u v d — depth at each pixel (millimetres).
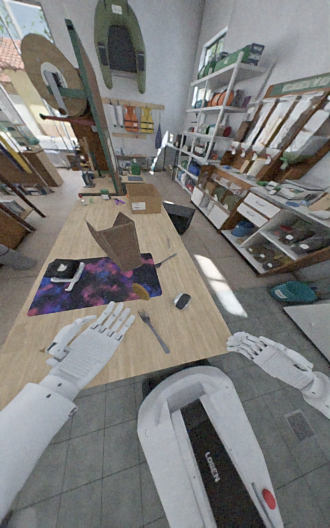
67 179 3415
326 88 1110
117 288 482
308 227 1301
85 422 730
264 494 441
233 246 1893
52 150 3472
